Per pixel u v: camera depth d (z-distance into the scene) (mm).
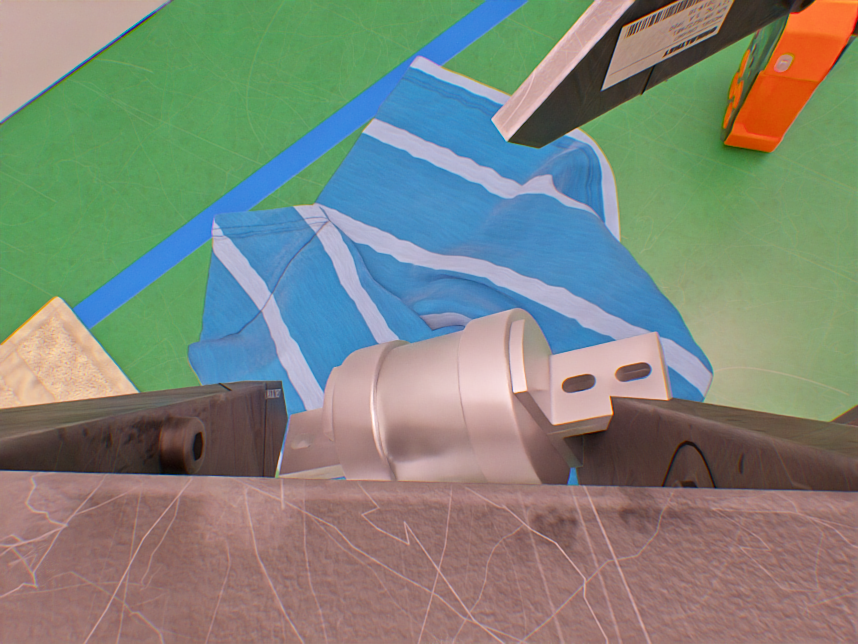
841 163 444
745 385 411
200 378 440
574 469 402
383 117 496
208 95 527
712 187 451
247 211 489
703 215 446
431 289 437
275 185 495
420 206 468
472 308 416
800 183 443
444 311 426
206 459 85
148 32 553
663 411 78
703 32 110
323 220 469
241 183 500
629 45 101
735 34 116
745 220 441
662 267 439
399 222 470
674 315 419
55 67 540
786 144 452
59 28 518
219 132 515
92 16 528
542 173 442
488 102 489
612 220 452
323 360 430
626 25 97
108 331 479
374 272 460
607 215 453
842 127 451
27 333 483
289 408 424
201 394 88
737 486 59
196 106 525
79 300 490
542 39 501
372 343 431
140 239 497
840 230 431
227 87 526
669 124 468
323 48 525
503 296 425
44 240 508
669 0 97
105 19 536
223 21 546
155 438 69
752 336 419
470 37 510
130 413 63
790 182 444
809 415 402
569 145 467
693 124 465
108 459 59
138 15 551
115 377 464
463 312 421
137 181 512
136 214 504
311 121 507
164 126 524
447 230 462
